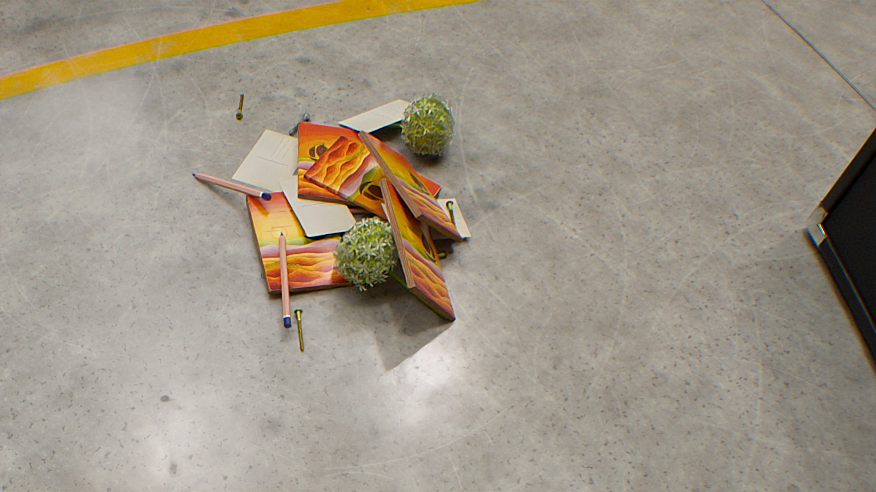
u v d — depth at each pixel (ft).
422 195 3.714
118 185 4.128
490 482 3.276
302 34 4.692
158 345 3.646
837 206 3.579
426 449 3.356
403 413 3.437
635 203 3.968
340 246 3.668
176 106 4.407
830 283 3.708
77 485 3.347
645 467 3.277
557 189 4.019
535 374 3.503
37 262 3.910
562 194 4.002
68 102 4.476
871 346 3.439
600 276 3.746
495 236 3.876
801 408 3.378
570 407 3.421
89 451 3.417
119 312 3.742
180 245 3.914
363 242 3.549
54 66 4.652
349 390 3.499
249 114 4.347
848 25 4.820
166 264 3.862
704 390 3.438
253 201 3.898
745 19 4.798
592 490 3.240
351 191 3.880
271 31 4.717
